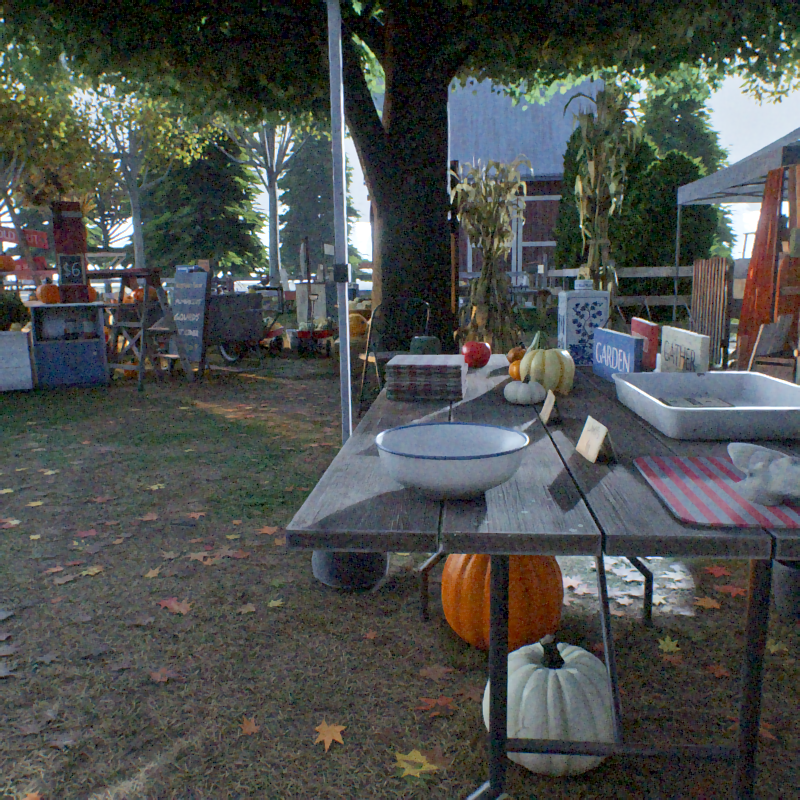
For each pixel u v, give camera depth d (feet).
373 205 17.567
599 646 6.273
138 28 15.445
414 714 5.358
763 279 20.915
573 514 2.337
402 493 2.594
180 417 17.039
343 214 7.084
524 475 2.799
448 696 5.586
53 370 21.649
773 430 3.261
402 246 17.280
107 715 5.399
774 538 2.126
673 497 2.460
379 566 7.532
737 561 8.052
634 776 4.613
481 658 6.044
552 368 4.533
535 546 2.179
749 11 20.012
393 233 17.305
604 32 16.265
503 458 2.401
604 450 3.111
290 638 6.509
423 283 17.412
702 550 2.136
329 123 25.948
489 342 19.615
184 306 23.724
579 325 5.949
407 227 17.202
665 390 4.396
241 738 5.100
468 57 19.355
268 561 8.282
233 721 5.300
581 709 4.452
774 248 22.402
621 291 42.696
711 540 2.128
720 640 6.354
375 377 17.939
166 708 5.478
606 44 16.334
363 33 18.531
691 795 4.467
